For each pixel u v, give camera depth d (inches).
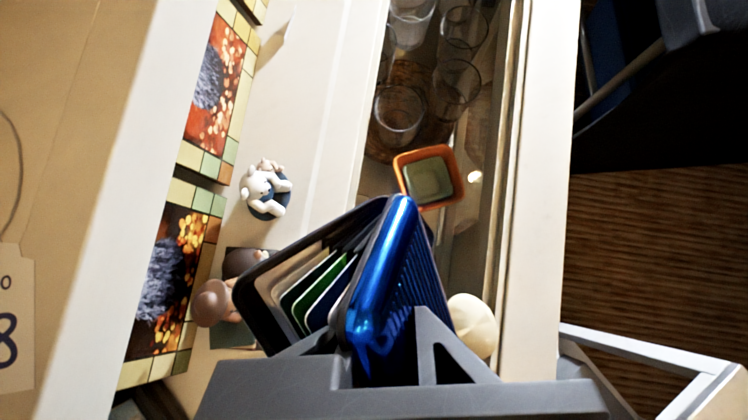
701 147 39.83
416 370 5.25
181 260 13.62
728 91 26.67
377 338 4.32
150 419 13.25
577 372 32.75
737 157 45.09
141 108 4.94
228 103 15.30
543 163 17.63
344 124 17.81
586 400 3.08
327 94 16.82
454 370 4.76
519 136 18.05
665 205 48.62
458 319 15.58
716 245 47.78
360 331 4.20
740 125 33.86
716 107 29.38
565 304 46.15
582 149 37.97
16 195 4.46
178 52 5.55
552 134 17.89
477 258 19.38
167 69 5.35
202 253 14.66
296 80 16.90
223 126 15.13
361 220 6.30
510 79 18.42
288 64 17.04
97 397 4.95
